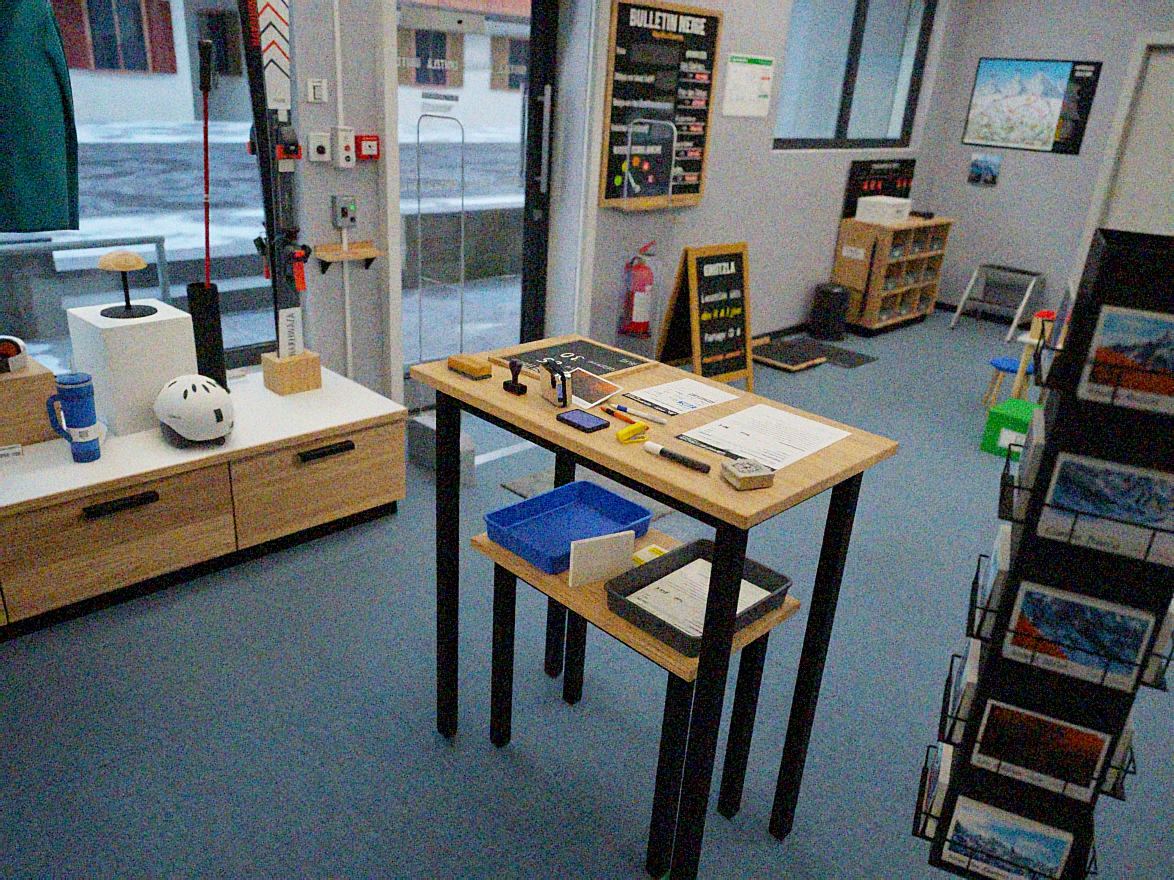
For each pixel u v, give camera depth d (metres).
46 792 2.049
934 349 6.189
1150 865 2.050
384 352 3.883
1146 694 2.654
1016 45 6.500
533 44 4.235
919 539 3.499
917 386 5.366
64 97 2.415
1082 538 1.068
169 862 1.893
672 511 3.574
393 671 2.536
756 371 5.448
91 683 2.409
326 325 3.651
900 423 4.736
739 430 1.691
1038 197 6.631
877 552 3.378
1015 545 1.169
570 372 1.886
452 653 2.205
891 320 6.474
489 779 2.172
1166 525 1.026
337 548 3.157
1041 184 6.596
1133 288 0.980
